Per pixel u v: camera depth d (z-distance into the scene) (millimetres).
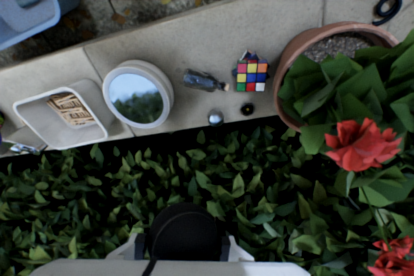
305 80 239
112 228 679
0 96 575
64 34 985
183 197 742
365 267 353
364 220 446
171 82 491
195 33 417
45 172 842
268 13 382
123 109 486
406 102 163
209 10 390
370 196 199
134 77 431
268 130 770
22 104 496
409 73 190
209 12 391
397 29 377
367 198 186
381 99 171
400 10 359
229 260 197
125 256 177
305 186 597
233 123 1138
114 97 467
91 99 480
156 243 186
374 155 121
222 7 384
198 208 211
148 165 868
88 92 476
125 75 430
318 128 176
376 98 160
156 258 158
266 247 492
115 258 163
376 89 168
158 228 192
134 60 445
